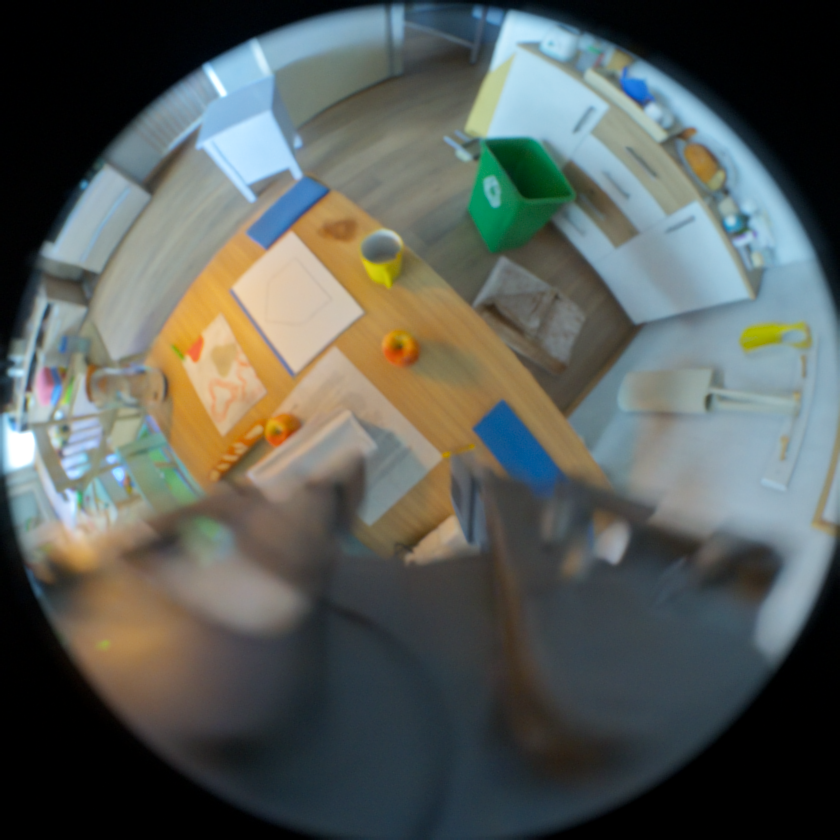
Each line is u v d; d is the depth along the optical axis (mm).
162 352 492
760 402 368
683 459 560
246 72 415
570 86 390
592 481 62
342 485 72
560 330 1169
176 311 482
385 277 443
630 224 791
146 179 849
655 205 612
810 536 135
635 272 984
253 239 471
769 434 326
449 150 1112
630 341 1283
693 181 403
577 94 408
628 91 298
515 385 567
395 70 891
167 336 488
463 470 84
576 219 1018
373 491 576
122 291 1036
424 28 651
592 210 894
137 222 952
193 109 631
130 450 445
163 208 975
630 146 474
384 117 1035
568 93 426
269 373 528
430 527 596
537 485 589
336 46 495
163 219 995
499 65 550
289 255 489
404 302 529
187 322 490
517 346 1235
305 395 540
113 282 1007
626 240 881
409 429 564
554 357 1187
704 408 529
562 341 1177
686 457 554
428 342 543
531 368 1320
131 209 827
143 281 1056
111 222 742
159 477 512
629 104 317
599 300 1294
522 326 1140
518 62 389
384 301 526
